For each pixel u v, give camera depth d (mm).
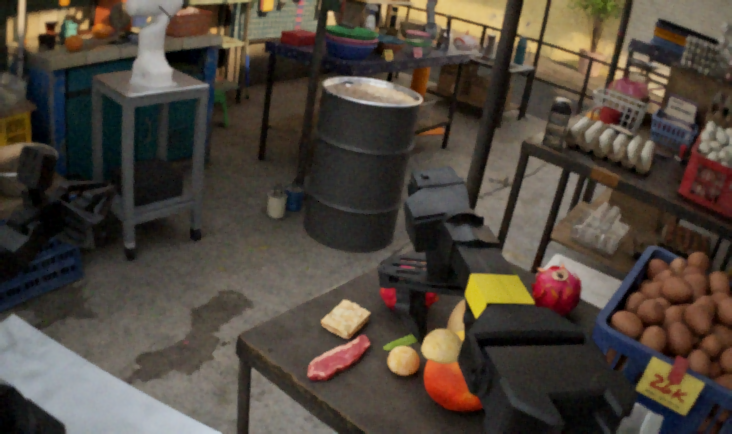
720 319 792
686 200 1593
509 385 336
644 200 1611
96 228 674
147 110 2957
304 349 944
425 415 849
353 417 825
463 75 5437
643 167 1729
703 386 695
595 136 1788
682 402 712
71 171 2693
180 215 2882
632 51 2857
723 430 685
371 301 1098
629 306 876
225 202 3085
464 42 5213
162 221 2799
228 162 3567
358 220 2763
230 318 2228
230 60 4871
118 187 2483
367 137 2573
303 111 4728
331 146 2647
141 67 2233
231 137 3961
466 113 5513
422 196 585
